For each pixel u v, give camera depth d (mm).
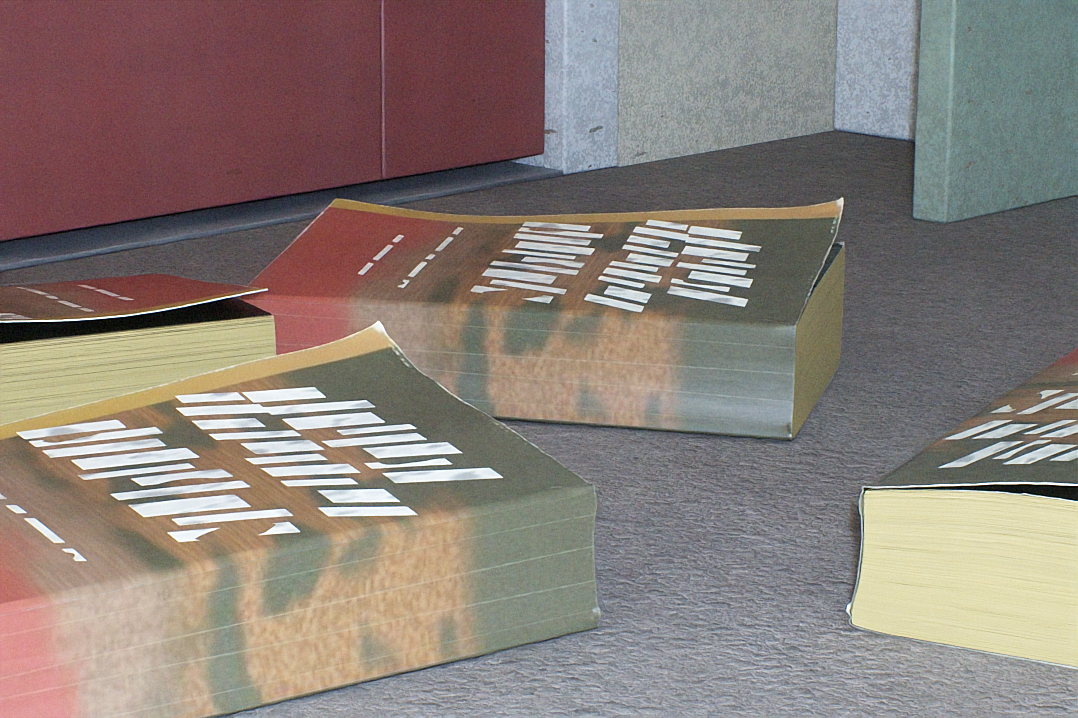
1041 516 671
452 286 912
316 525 653
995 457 704
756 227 954
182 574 625
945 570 686
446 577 670
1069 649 675
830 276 937
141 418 712
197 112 1199
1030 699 655
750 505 810
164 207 1195
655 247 946
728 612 716
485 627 677
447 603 671
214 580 630
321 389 735
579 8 1346
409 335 902
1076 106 1299
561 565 690
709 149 1435
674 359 881
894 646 691
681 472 844
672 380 883
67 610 609
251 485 672
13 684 605
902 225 1239
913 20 1453
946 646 691
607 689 660
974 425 747
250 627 639
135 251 1170
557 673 670
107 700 619
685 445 874
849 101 1493
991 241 1204
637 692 658
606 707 648
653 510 804
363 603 657
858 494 822
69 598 610
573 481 693
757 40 1447
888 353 998
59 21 1138
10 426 704
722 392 879
